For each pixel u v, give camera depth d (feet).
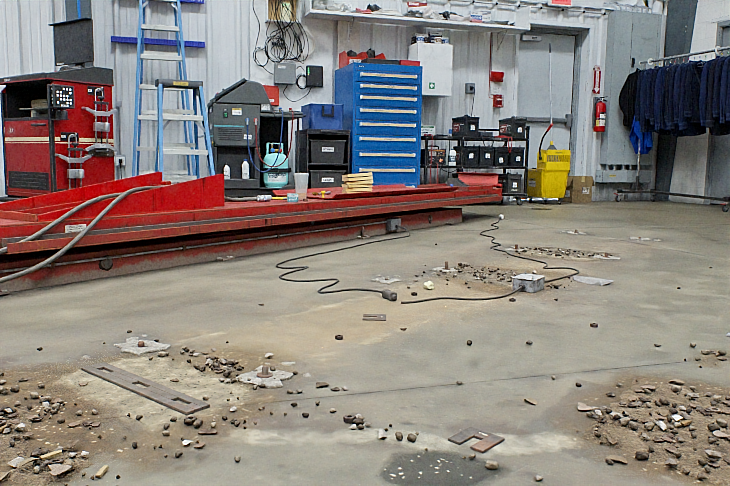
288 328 6.599
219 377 5.112
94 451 3.812
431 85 24.398
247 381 4.972
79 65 17.250
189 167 22.019
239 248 11.219
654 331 6.675
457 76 25.790
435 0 25.149
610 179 27.878
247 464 3.680
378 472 3.608
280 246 12.056
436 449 3.902
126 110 22.354
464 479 3.539
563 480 3.546
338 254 11.654
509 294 8.283
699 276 9.914
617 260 11.395
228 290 8.417
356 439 4.026
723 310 7.663
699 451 3.889
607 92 27.593
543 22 26.502
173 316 7.025
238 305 7.582
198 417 4.327
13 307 7.335
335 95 24.175
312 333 6.425
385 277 9.480
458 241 13.711
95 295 8.013
